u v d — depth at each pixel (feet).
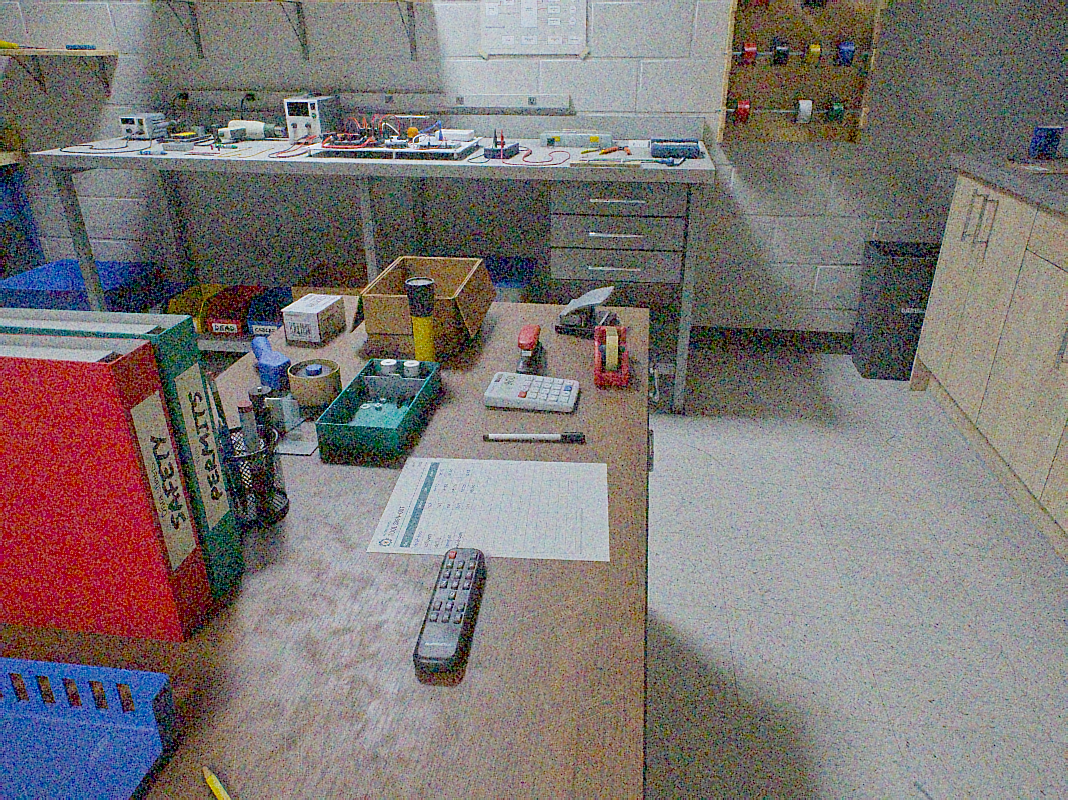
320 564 2.781
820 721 5.159
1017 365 7.197
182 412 2.333
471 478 3.314
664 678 5.496
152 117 9.994
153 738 2.085
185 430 2.357
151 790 1.958
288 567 2.766
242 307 9.899
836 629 5.952
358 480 3.306
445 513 3.071
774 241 10.540
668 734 5.060
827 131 9.785
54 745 2.068
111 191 11.546
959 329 8.514
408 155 8.857
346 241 11.376
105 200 11.615
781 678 5.499
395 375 3.978
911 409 9.444
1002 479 7.792
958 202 8.754
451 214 10.982
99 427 2.103
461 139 9.190
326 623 2.502
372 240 8.905
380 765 2.018
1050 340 6.660
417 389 3.997
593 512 3.076
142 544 2.269
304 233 11.411
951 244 8.873
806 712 5.227
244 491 2.926
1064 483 6.327
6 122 11.294
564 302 11.331
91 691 2.089
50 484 2.222
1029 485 6.865
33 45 10.754
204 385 2.446
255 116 10.675
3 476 2.236
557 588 2.657
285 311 4.759
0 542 2.356
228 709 2.187
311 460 3.463
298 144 9.725
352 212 11.170
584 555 2.822
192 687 2.262
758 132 9.897
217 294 10.301
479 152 9.088
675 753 4.927
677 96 9.906
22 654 2.388
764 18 9.336
